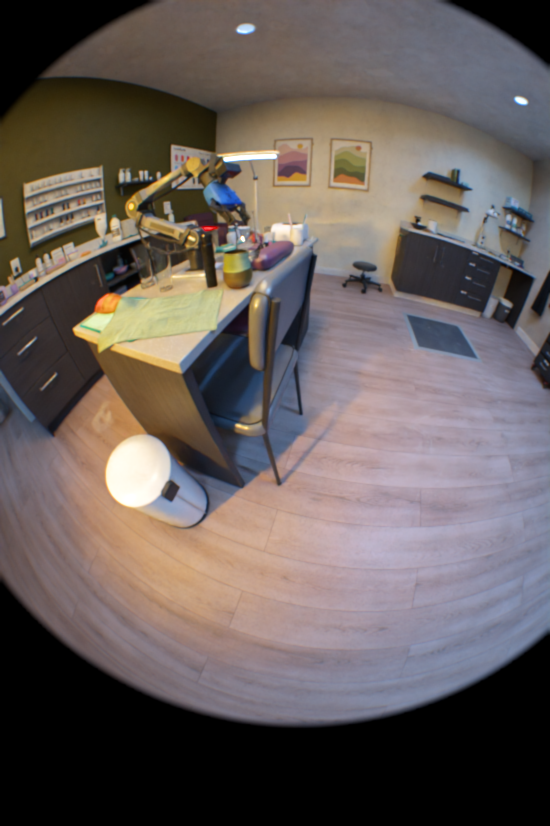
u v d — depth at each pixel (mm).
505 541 416
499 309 2253
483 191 1692
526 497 553
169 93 922
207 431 495
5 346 385
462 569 399
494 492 659
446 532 575
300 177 2337
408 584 421
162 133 1259
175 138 1464
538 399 1122
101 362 488
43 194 479
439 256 2051
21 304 473
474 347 1736
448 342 1777
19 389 485
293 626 316
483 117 811
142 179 1339
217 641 212
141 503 383
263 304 337
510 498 595
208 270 544
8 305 374
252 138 2054
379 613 336
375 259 2808
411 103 1220
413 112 1349
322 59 712
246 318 1053
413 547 556
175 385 403
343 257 2914
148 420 621
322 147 2016
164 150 1433
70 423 854
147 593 307
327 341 1708
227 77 932
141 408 573
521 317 2010
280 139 2013
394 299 2495
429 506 698
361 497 778
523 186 1310
